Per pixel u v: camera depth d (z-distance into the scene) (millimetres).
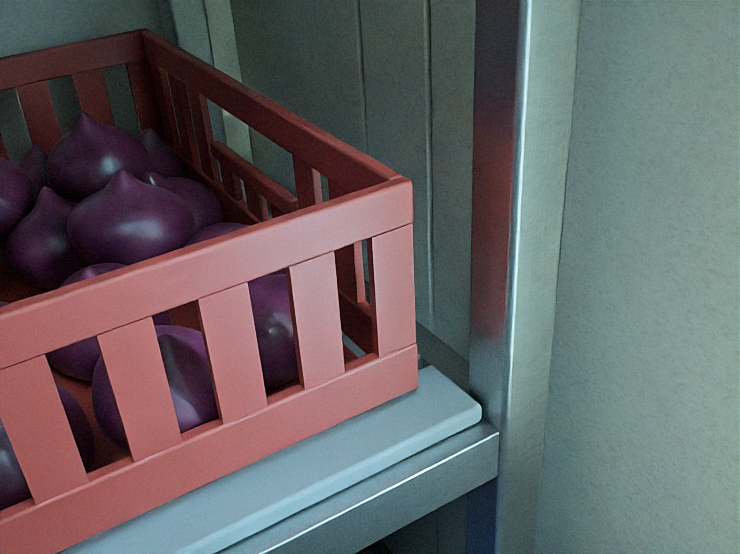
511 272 365
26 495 335
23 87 587
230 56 734
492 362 403
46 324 293
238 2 702
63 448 322
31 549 335
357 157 380
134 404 331
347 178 393
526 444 433
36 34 641
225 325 337
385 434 406
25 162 560
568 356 466
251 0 677
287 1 621
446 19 459
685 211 358
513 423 417
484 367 411
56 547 341
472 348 415
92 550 356
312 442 405
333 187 415
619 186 387
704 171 342
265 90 716
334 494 391
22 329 289
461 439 417
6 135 663
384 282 374
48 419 313
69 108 680
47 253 487
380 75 540
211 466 367
